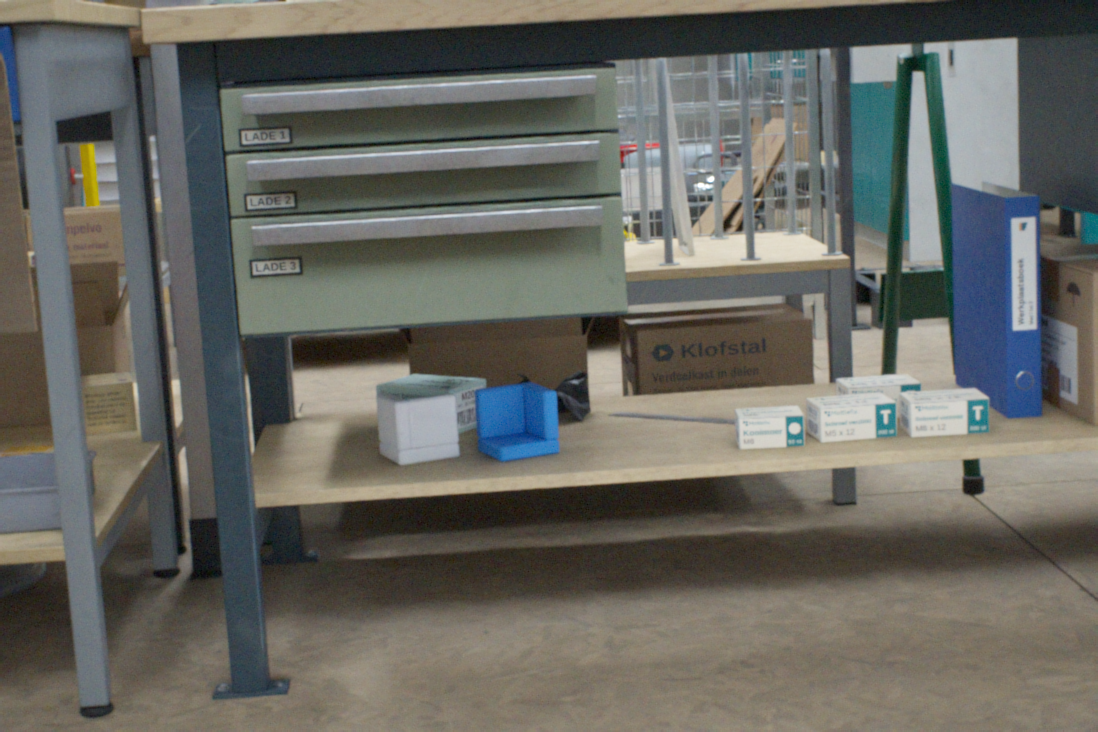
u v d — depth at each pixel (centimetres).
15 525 237.3
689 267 307.9
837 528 302.0
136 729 228.3
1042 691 224.2
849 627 252.0
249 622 235.9
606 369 458.8
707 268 308.0
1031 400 269.2
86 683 232.8
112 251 494.5
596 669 240.8
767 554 289.3
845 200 492.7
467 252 228.9
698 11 221.8
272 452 274.1
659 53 228.1
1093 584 265.0
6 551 229.6
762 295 309.9
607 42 227.5
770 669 237.2
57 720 233.0
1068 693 223.1
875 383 274.8
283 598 280.1
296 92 221.1
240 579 234.9
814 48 229.2
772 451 256.8
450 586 281.5
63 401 226.8
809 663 238.6
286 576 291.8
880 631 249.6
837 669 235.8
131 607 279.8
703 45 228.3
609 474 251.0
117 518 249.0
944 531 296.7
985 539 290.9
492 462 259.6
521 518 319.5
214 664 251.3
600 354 481.1
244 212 226.4
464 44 226.5
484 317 230.3
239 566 234.6
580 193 228.5
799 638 248.6
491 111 226.2
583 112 226.9
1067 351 269.7
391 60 226.2
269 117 224.7
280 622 268.3
